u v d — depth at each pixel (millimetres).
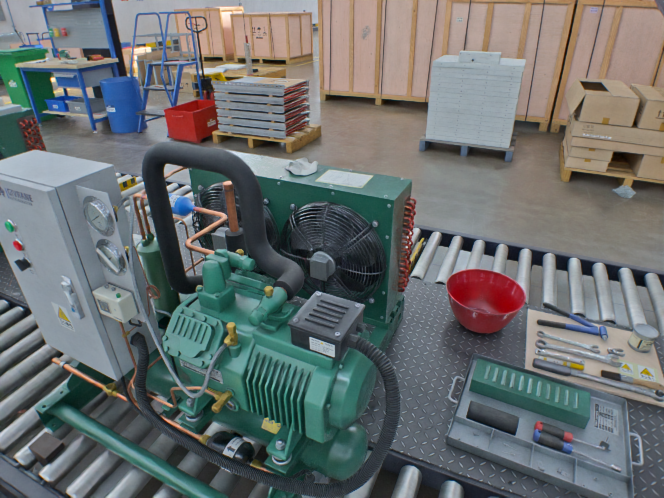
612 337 1512
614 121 3209
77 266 893
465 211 3073
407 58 5719
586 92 3260
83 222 884
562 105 4737
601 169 3412
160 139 4793
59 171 890
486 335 1554
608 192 3361
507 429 1169
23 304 1748
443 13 5279
